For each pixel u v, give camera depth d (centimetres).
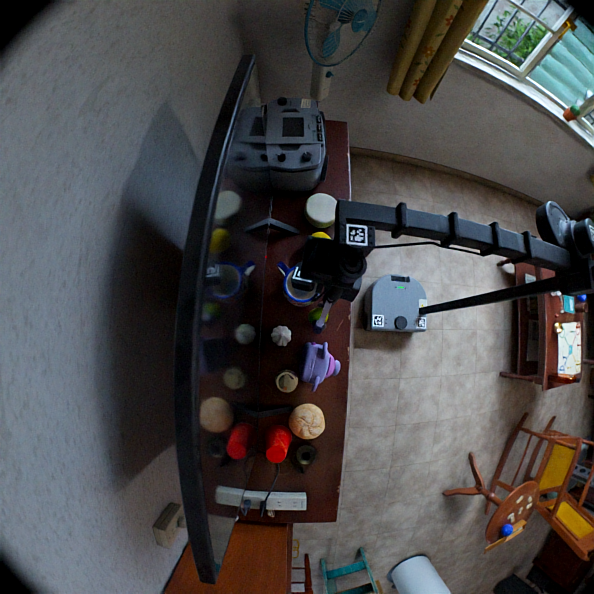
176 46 32.1
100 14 10.7
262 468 63.3
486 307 146.6
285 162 60.8
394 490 129.2
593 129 62.7
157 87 32.8
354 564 108.4
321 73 68.4
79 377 25.6
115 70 20.4
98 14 10.4
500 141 109.8
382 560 120.7
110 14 12.2
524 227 158.1
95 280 29.6
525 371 127.8
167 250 52.9
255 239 46.0
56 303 21.8
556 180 121.9
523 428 125.9
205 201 21.1
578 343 102.1
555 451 94.9
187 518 17.1
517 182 144.1
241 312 37.6
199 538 16.8
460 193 156.2
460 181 157.7
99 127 22.9
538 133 89.1
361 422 133.9
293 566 117.6
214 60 52.5
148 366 46.1
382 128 126.3
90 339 28.7
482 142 116.6
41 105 11.6
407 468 131.4
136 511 32.0
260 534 58.0
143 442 40.7
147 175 39.4
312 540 121.9
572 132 68.7
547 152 100.1
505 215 157.5
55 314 21.6
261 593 34.1
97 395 29.2
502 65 61.0
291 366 67.4
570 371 99.4
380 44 69.0
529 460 134.9
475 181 159.1
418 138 129.2
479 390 139.7
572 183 115.6
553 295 100.3
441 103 96.5
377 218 34.7
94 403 28.2
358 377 136.9
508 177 142.2
